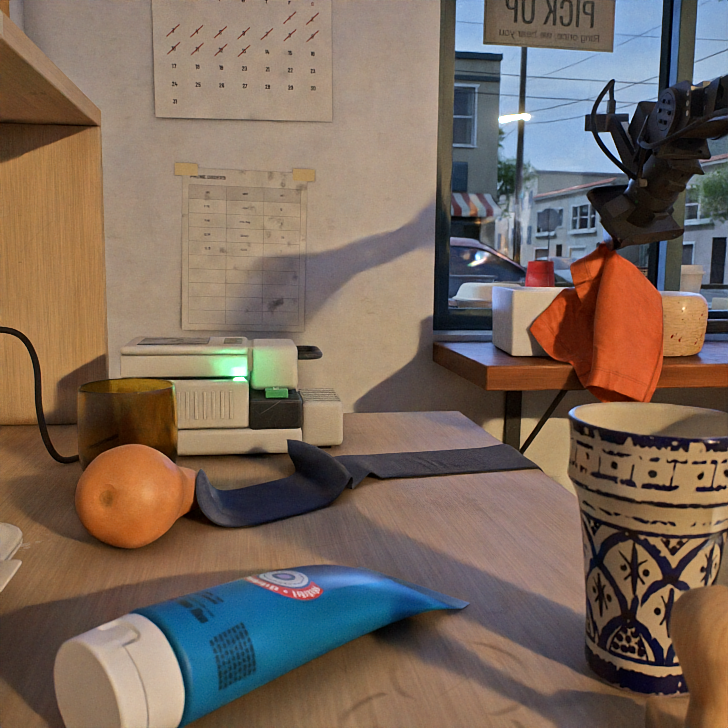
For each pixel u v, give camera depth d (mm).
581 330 1080
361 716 311
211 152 1201
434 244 1277
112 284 1205
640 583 318
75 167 811
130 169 1185
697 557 313
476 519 553
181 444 698
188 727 302
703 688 257
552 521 550
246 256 1229
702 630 250
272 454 730
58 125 803
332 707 317
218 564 465
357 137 1233
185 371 708
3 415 835
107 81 1162
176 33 1165
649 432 371
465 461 702
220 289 1229
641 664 325
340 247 1253
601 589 333
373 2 1208
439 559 478
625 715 313
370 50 1217
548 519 554
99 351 841
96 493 466
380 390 1297
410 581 444
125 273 1206
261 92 1197
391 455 720
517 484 641
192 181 1201
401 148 1247
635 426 372
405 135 1245
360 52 1215
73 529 521
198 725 304
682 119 841
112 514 463
